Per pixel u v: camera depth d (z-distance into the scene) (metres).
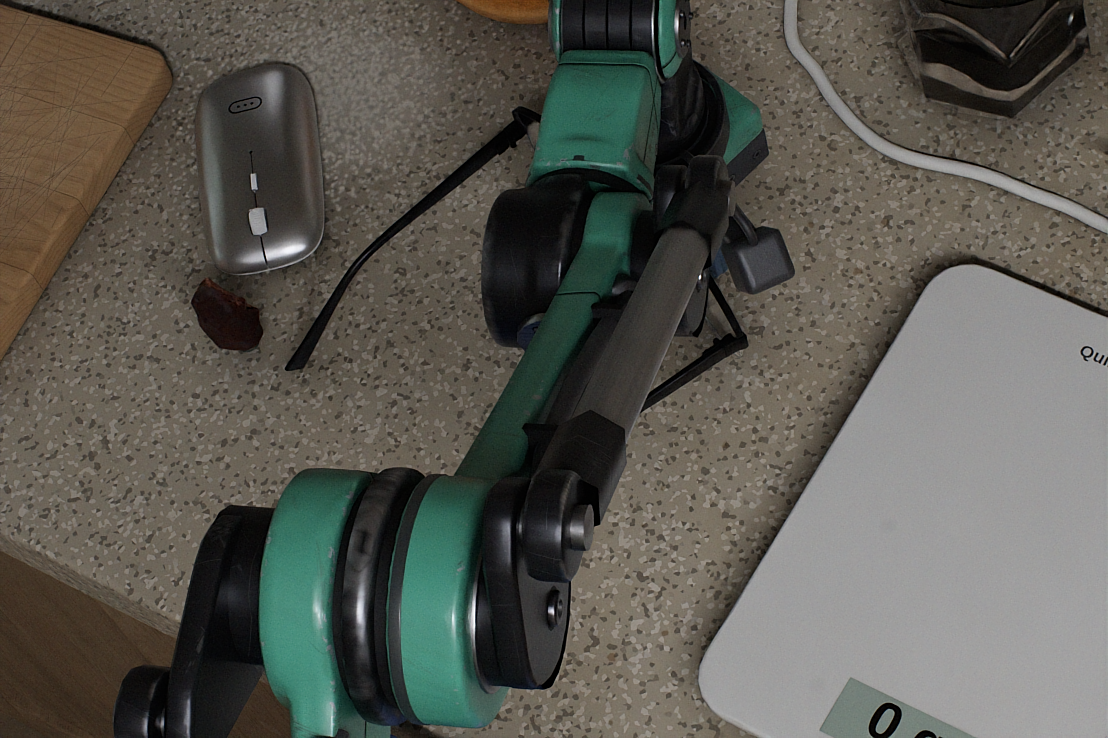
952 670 0.867
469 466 0.603
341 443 0.986
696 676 0.905
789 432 0.950
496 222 0.736
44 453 1.012
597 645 0.919
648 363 0.602
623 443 0.568
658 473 0.952
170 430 1.005
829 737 0.864
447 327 1.005
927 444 0.915
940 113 1.012
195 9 1.121
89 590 1.002
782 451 0.946
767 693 0.877
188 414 1.008
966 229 0.981
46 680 1.542
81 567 0.981
